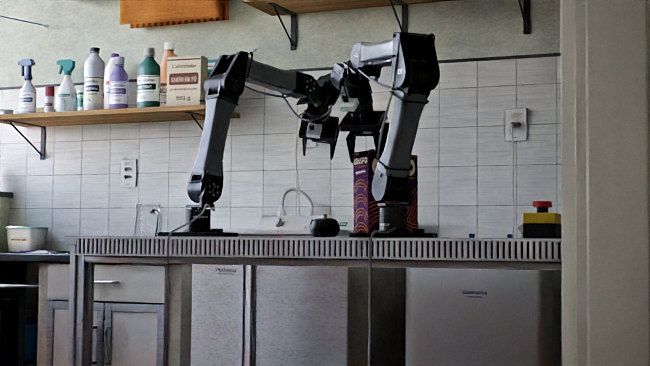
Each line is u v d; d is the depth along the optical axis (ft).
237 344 12.043
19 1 16.280
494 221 13.204
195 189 8.458
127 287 13.002
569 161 3.832
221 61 8.871
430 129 13.600
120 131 15.423
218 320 12.155
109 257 8.626
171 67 14.118
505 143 13.210
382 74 13.900
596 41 3.229
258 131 14.553
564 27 3.870
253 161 14.555
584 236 3.242
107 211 15.425
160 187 15.104
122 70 14.496
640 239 3.143
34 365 13.609
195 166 8.549
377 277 12.404
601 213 3.191
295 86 9.092
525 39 13.193
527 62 13.165
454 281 11.362
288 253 7.859
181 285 12.792
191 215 8.400
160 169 15.122
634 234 3.151
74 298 8.742
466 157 13.393
